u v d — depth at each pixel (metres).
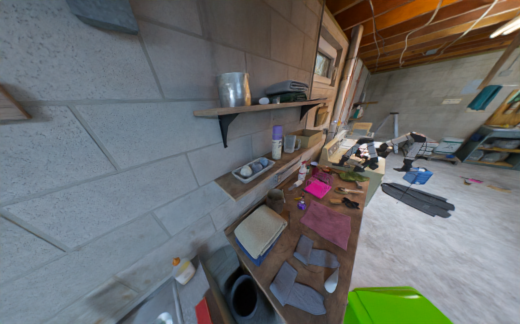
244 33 0.503
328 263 0.632
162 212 0.487
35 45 0.226
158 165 0.428
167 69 0.367
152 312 0.503
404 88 3.276
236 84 0.367
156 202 0.460
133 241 0.445
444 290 1.037
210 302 0.518
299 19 0.712
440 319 0.526
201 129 0.497
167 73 0.370
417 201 1.888
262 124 0.762
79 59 0.262
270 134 0.858
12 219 0.264
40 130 0.255
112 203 0.371
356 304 0.605
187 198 0.547
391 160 3.172
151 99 0.364
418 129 3.359
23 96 0.233
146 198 0.432
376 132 3.683
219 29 0.433
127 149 0.358
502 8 1.141
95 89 0.287
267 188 1.077
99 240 0.376
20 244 0.279
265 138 0.830
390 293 0.611
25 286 0.303
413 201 1.896
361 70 2.448
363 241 1.441
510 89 2.368
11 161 0.243
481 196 1.897
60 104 0.263
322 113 1.468
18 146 0.244
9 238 0.267
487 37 1.706
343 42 1.305
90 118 0.295
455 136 2.987
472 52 2.455
